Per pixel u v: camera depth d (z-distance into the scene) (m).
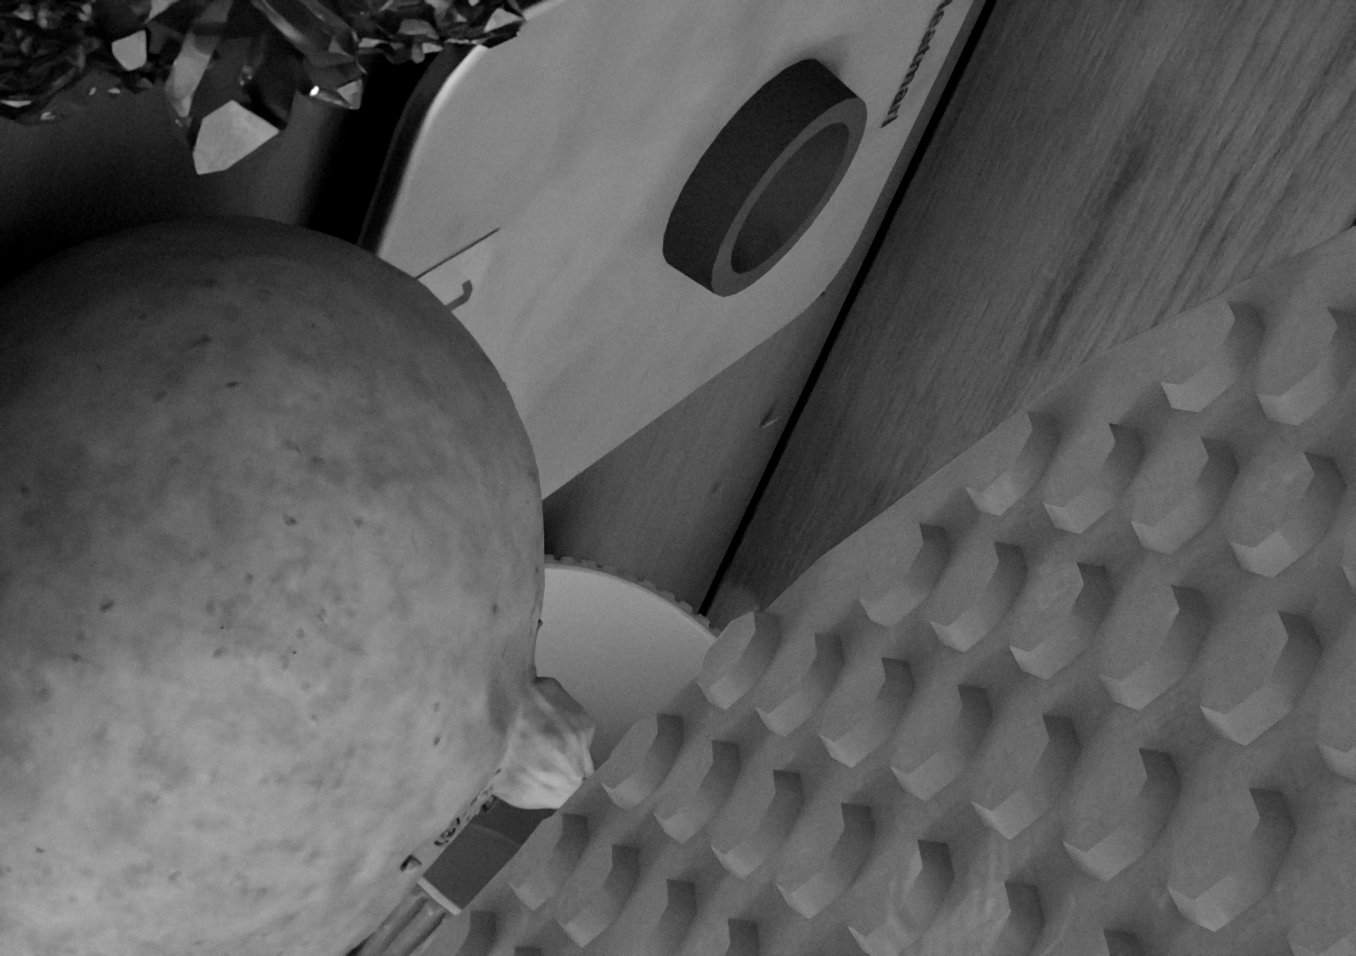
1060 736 0.065
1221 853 0.057
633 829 0.082
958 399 0.815
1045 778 0.065
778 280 0.677
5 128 0.392
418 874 0.417
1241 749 0.060
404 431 0.389
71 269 0.390
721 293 0.603
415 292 0.412
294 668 0.372
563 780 0.420
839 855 0.070
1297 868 0.056
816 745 0.076
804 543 0.872
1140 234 0.758
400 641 0.383
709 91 0.557
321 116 0.469
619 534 0.772
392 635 0.382
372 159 0.495
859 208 0.695
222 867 0.377
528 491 0.415
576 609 0.690
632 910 0.076
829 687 0.077
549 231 0.533
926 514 0.079
